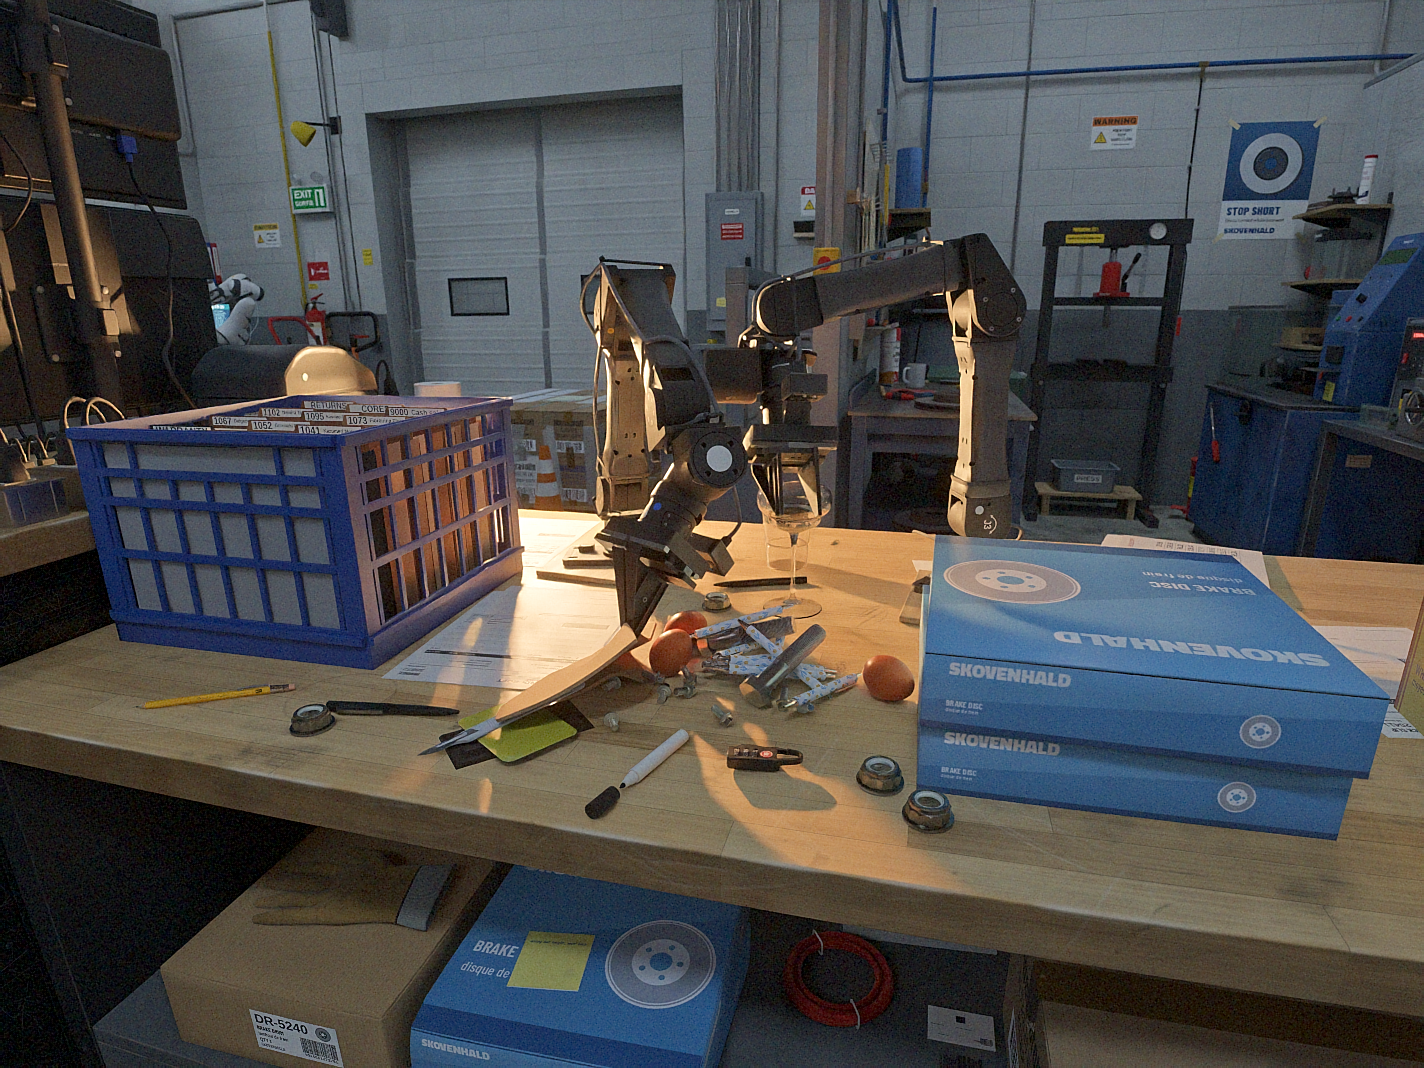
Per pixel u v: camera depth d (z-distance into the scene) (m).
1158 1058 0.633
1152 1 4.150
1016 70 4.404
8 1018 0.897
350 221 5.540
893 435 2.480
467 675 0.845
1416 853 0.552
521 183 5.601
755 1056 0.856
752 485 2.781
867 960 0.978
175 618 0.904
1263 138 4.196
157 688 0.817
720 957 0.832
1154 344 4.622
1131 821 0.596
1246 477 3.493
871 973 0.966
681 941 0.854
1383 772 0.652
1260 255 4.357
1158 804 0.593
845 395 2.633
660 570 0.813
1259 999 0.686
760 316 0.887
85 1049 0.890
